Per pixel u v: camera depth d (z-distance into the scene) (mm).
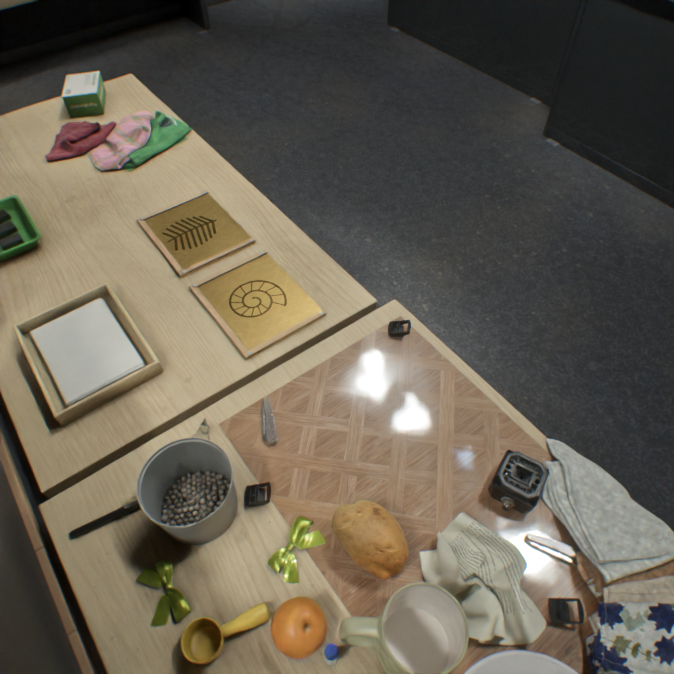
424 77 3150
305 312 1110
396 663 578
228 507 749
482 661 562
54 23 3366
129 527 794
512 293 2066
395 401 922
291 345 1064
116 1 3495
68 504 817
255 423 899
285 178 2540
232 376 1020
